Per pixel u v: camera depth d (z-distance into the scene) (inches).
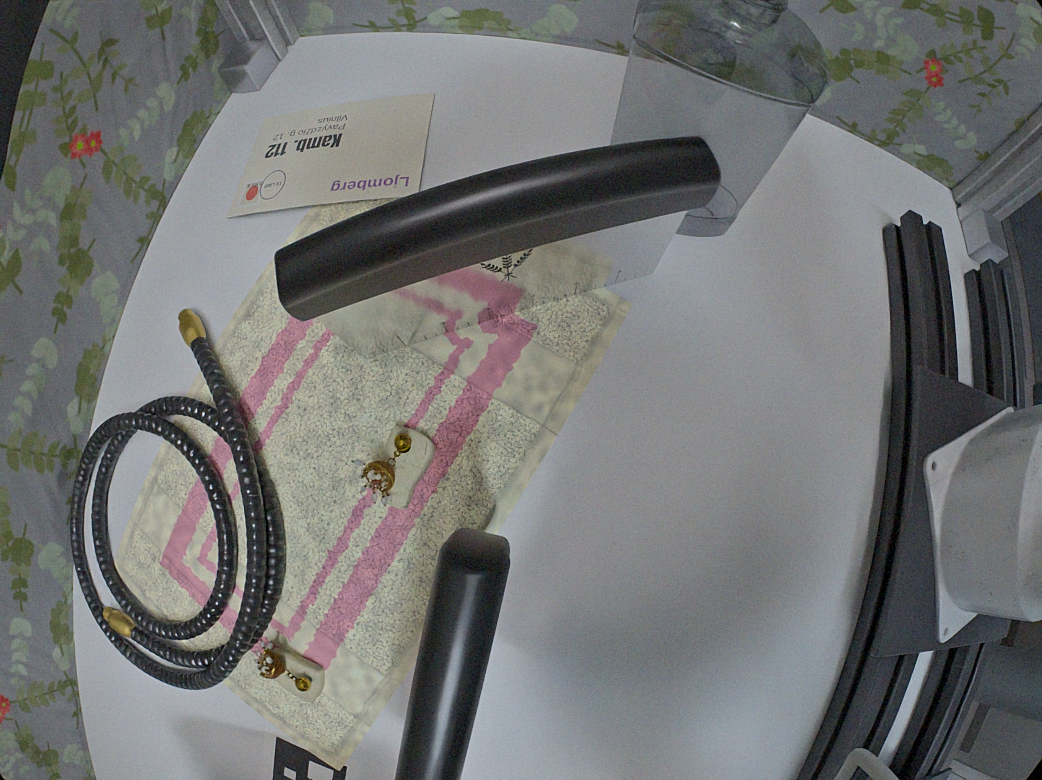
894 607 7.70
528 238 7.04
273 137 12.49
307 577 9.85
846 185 11.93
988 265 9.84
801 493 10.13
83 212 8.86
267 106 13.01
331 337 11.01
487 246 6.89
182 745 8.78
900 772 7.34
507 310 10.73
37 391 8.44
